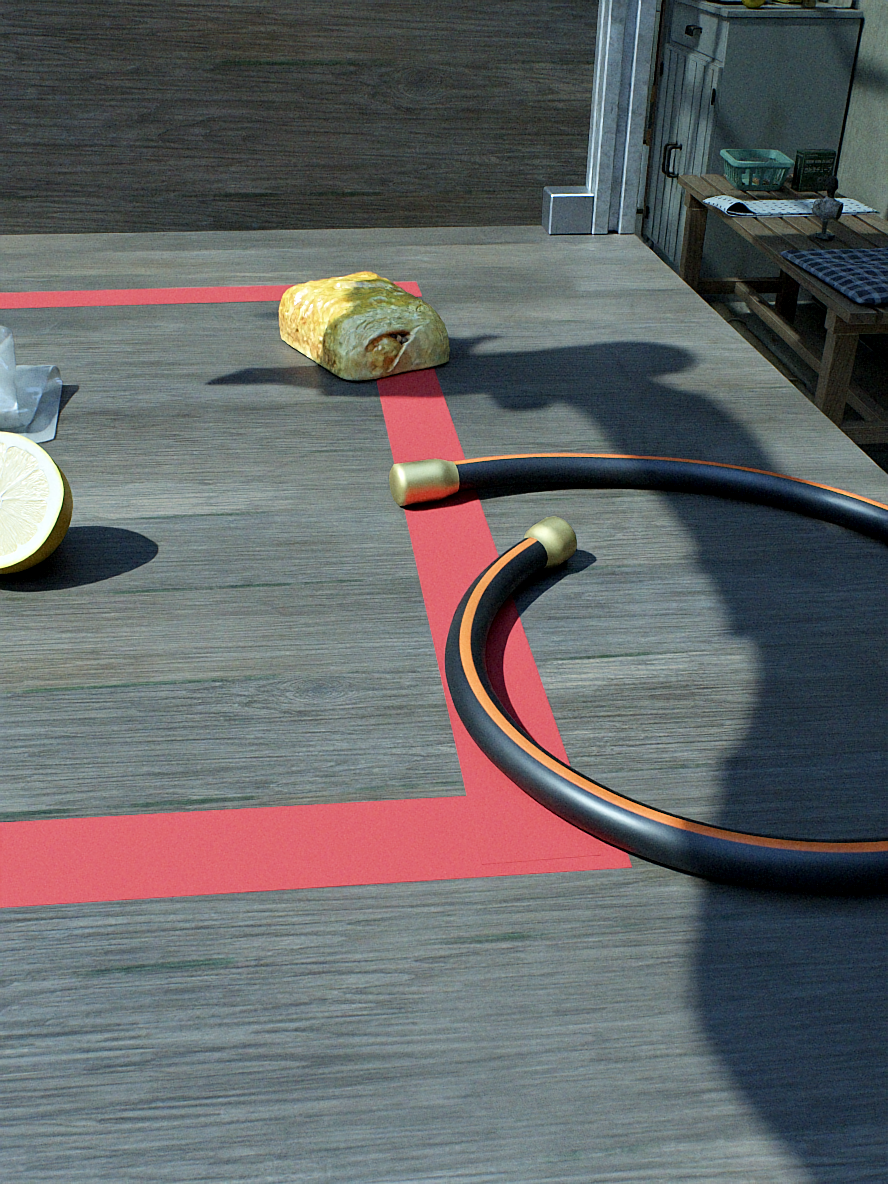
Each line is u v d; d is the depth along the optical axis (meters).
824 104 3.499
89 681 0.466
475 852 0.386
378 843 0.389
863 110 3.418
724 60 3.412
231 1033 0.324
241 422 0.692
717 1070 0.316
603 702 0.458
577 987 0.339
